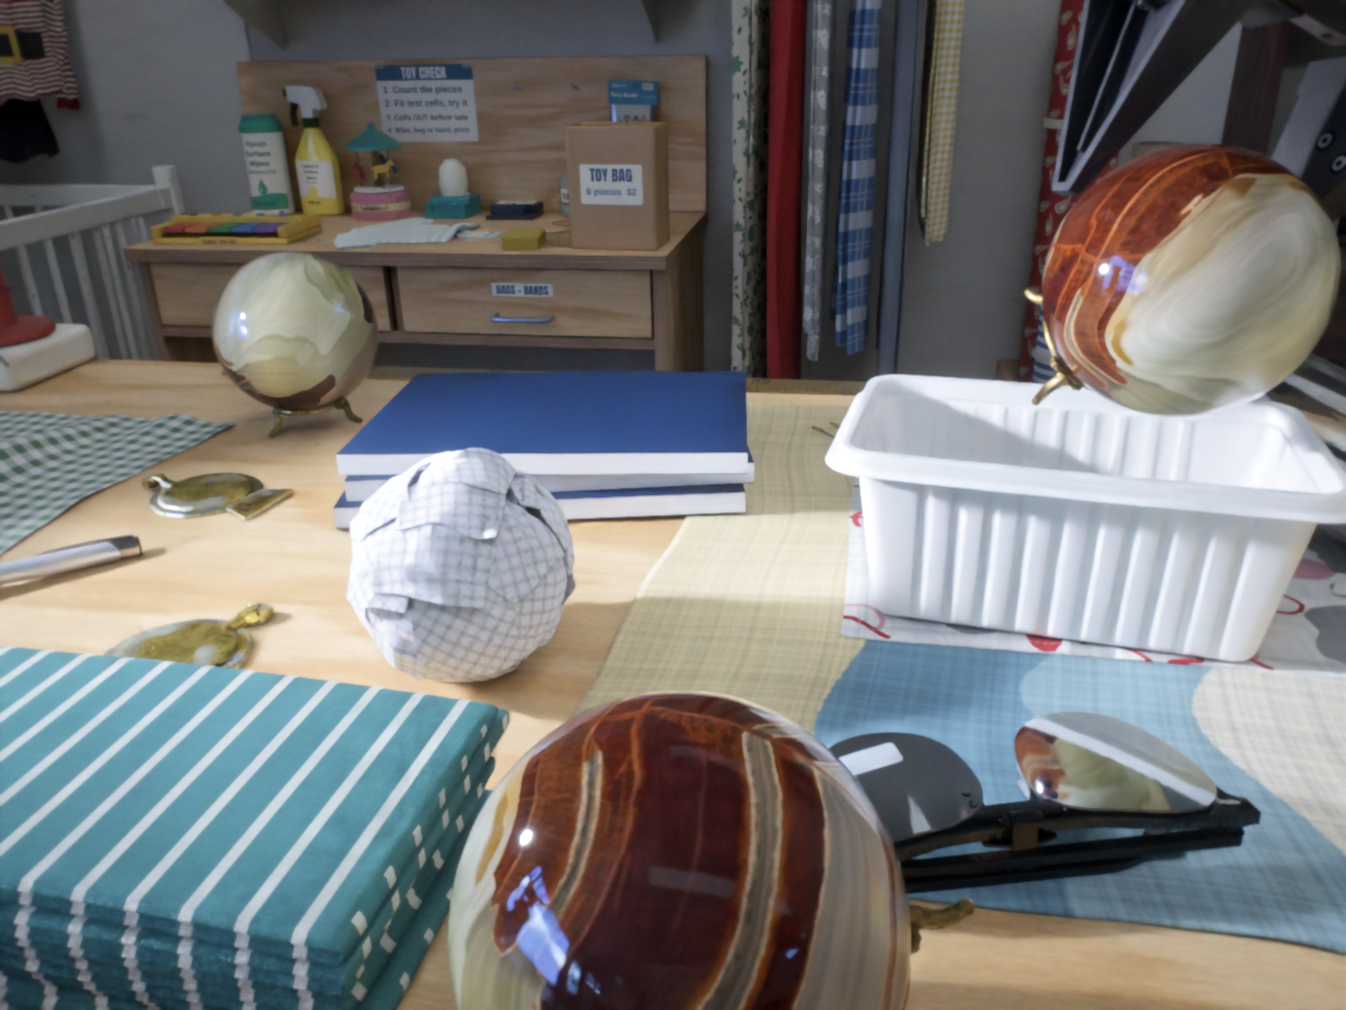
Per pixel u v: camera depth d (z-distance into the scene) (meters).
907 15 1.652
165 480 0.592
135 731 0.310
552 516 0.400
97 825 0.273
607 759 0.208
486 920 0.201
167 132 2.333
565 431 0.561
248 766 0.294
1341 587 0.459
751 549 0.509
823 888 0.195
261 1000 0.245
